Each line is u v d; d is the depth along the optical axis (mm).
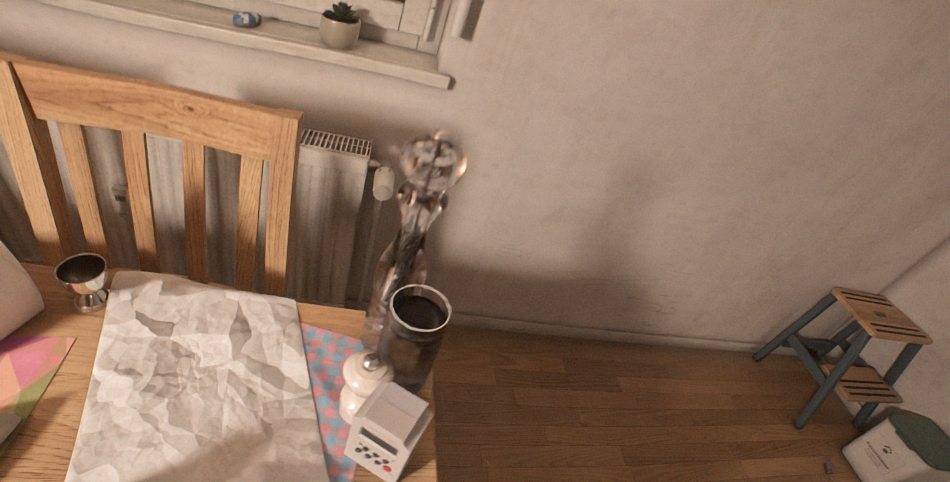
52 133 869
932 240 1640
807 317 1759
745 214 1427
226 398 448
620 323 1732
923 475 1437
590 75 1070
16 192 947
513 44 1003
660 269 1554
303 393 481
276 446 427
